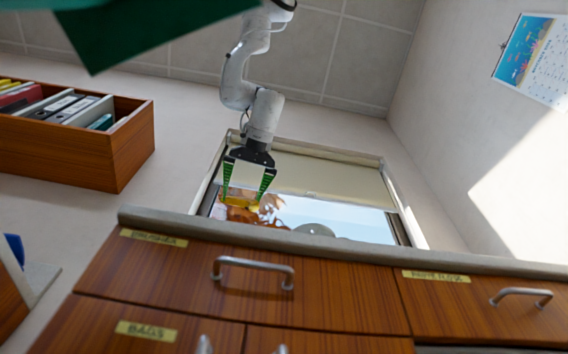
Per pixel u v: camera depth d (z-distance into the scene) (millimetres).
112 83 1970
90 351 280
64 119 968
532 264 518
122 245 405
